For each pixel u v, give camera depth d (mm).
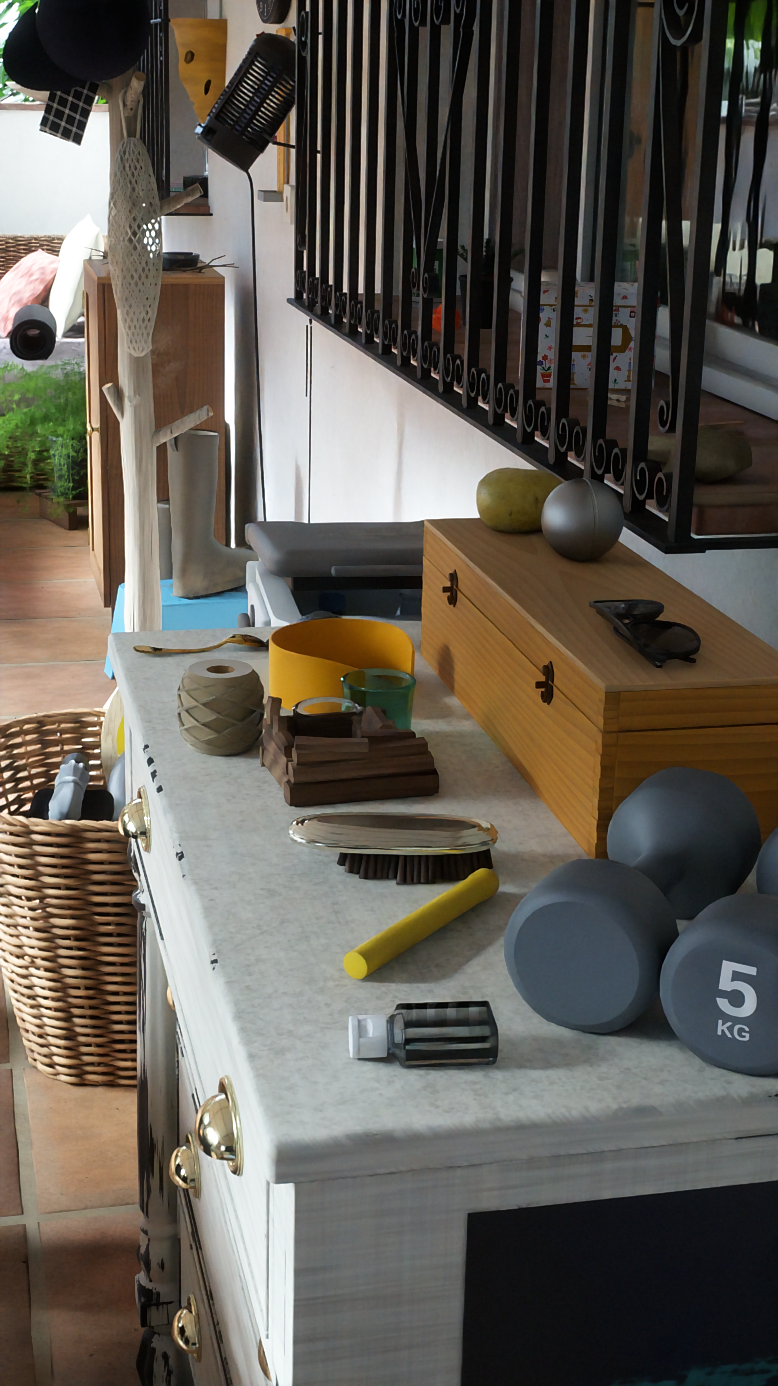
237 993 1196
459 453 3137
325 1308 1073
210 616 4595
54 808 2740
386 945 1227
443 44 3455
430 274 2640
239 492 5542
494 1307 1110
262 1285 1177
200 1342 1930
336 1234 1060
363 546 2199
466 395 2480
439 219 2608
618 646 1460
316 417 4336
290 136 4495
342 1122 1051
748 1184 1124
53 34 3135
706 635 1495
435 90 2602
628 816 1308
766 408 2342
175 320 5011
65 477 6091
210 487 4537
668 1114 1080
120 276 3309
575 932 1137
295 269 3630
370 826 1374
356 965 1212
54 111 3253
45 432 6093
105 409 5041
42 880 2674
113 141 3310
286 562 2163
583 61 2010
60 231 8419
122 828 1773
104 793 2920
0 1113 2776
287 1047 1131
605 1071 1113
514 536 1803
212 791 1531
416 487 3436
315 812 1492
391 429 3609
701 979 1104
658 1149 1091
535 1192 1081
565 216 2056
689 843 1284
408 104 2723
